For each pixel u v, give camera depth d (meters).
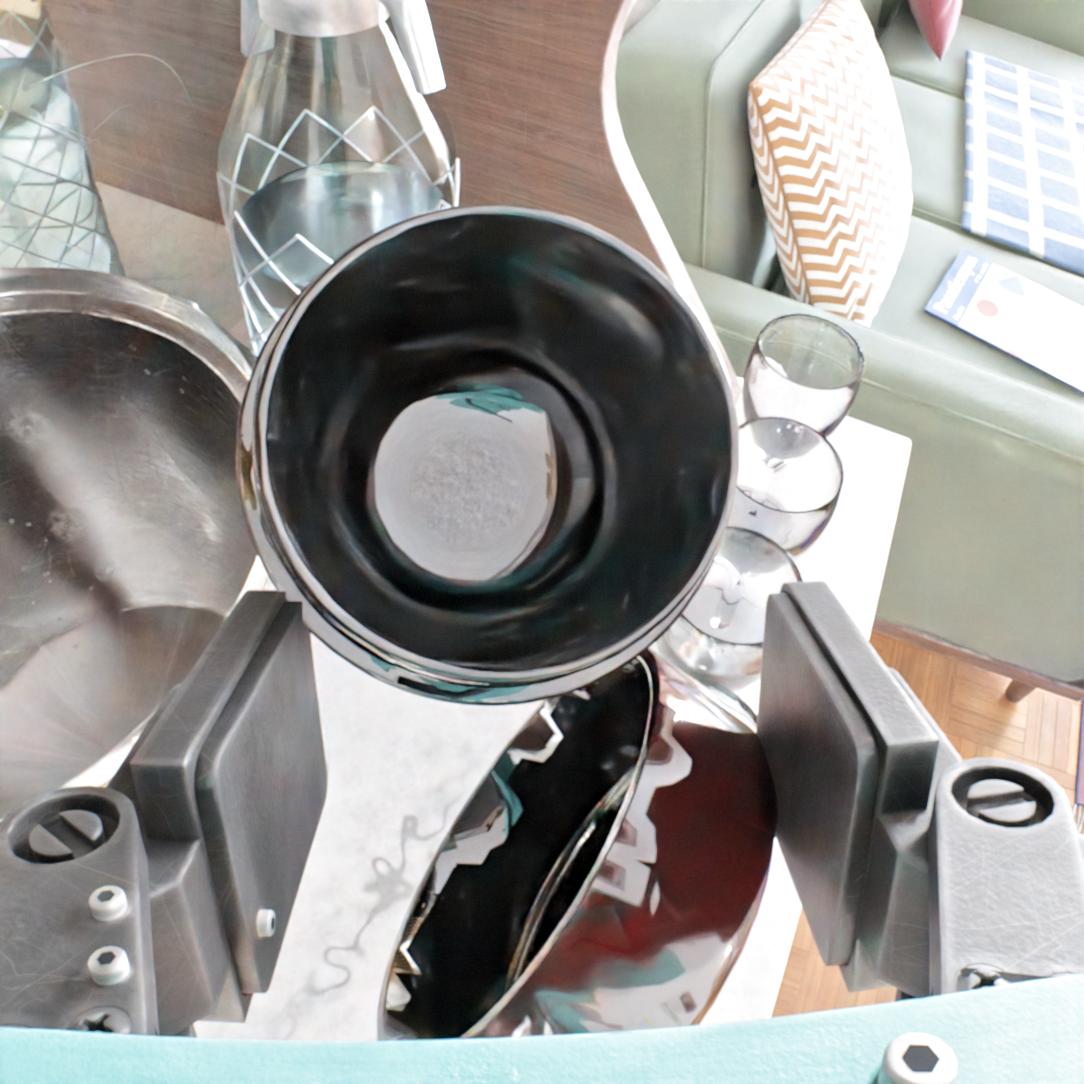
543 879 0.146
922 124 1.784
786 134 1.009
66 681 0.351
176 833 0.072
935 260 1.458
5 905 0.055
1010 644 1.218
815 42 1.085
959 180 1.649
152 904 0.066
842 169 1.071
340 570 0.138
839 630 0.102
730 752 0.110
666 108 0.973
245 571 0.348
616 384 0.152
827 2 1.186
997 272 1.449
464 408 0.158
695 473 0.128
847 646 0.099
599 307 0.135
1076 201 1.659
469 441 0.158
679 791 0.100
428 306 0.142
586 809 0.150
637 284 0.122
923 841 0.078
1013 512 1.055
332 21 0.283
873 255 1.154
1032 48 2.206
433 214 0.111
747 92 1.071
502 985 0.131
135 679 0.358
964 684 1.424
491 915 0.139
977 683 1.428
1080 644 1.173
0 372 0.275
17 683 0.345
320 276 0.105
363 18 0.289
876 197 1.135
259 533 0.107
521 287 0.138
